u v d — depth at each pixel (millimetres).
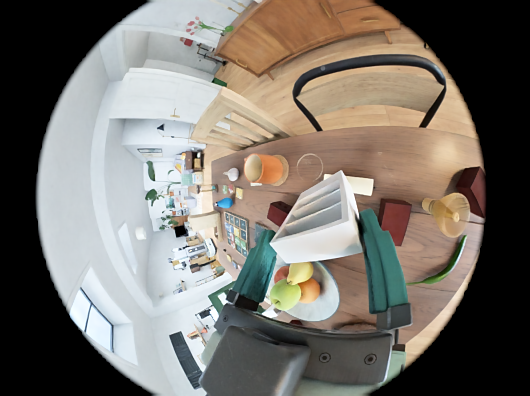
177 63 1656
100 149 667
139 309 946
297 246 94
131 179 2323
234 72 1711
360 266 197
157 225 5193
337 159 228
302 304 270
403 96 88
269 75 1021
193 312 1677
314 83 782
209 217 678
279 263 353
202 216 649
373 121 540
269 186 391
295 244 94
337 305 163
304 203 172
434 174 74
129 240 1728
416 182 108
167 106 1130
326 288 233
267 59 758
